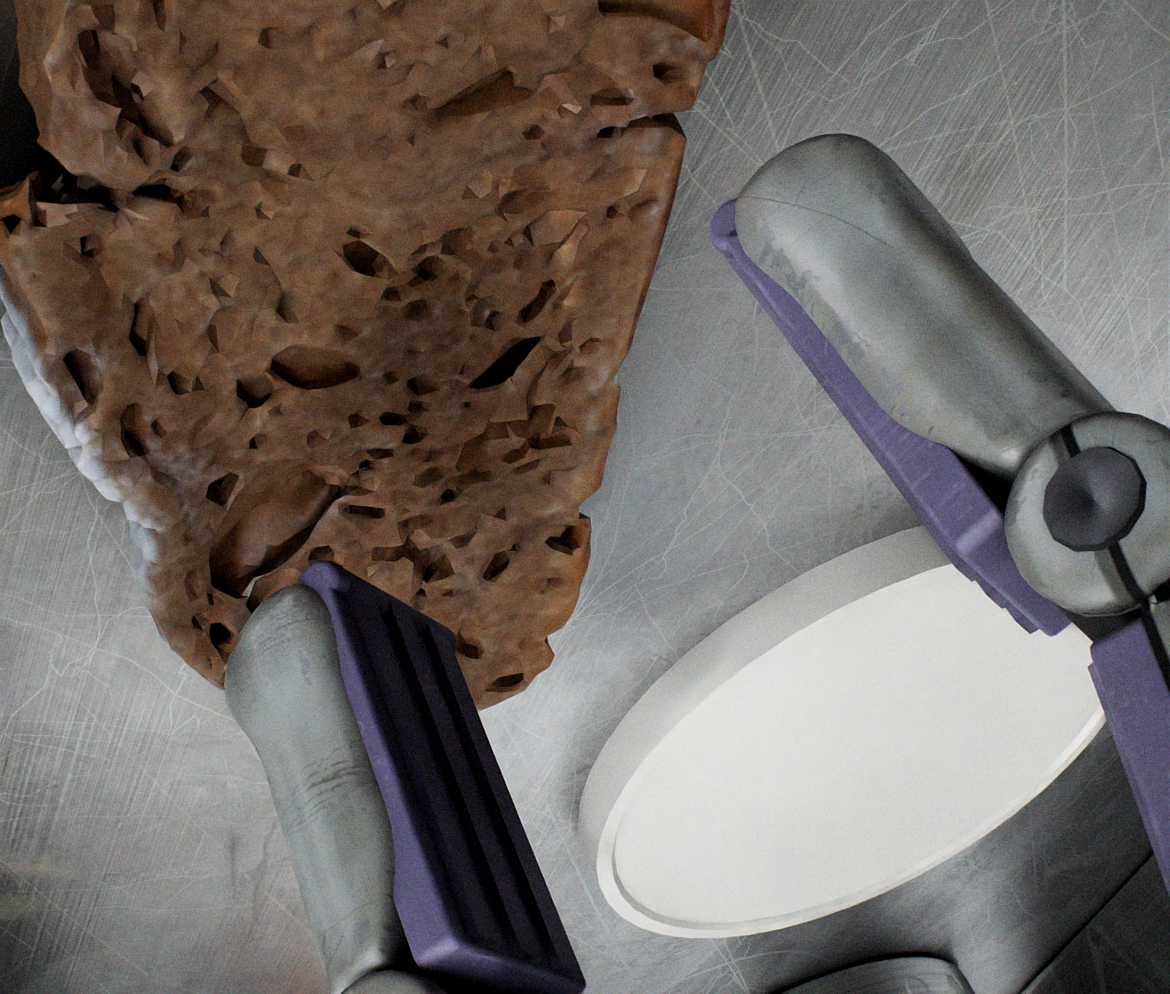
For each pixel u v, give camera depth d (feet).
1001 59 0.700
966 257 0.389
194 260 0.569
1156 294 0.851
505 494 0.707
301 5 0.520
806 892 1.124
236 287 0.581
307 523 0.691
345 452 0.657
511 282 0.634
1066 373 0.359
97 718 0.787
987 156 0.738
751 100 0.670
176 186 0.548
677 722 0.912
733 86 0.661
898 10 0.662
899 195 0.400
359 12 0.530
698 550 0.861
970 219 0.763
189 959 0.962
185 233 0.557
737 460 0.823
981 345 0.367
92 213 0.535
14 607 0.718
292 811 0.430
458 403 0.667
